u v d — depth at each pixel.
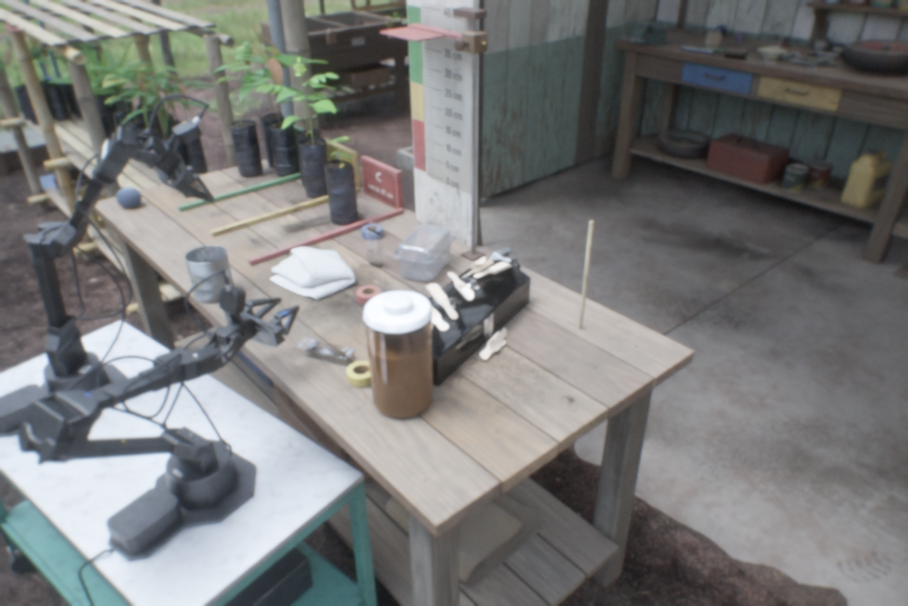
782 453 2.399
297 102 3.177
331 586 1.713
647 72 4.169
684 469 2.338
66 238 1.472
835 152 4.072
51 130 3.333
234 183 2.445
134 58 7.596
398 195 2.203
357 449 1.294
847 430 2.498
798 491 2.253
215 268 1.707
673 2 4.507
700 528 2.130
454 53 1.765
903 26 3.617
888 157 3.874
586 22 4.218
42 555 1.808
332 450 1.962
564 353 1.549
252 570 1.305
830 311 3.175
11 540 1.960
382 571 1.771
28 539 1.853
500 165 4.212
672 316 3.152
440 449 1.291
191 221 2.175
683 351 1.551
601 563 1.792
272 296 1.776
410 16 1.845
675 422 2.539
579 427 1.340
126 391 1.208
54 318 1.610
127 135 1.386
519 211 4.171
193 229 2.124
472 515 1.860
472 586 1.731
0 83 3.866
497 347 1.549
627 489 1.777
